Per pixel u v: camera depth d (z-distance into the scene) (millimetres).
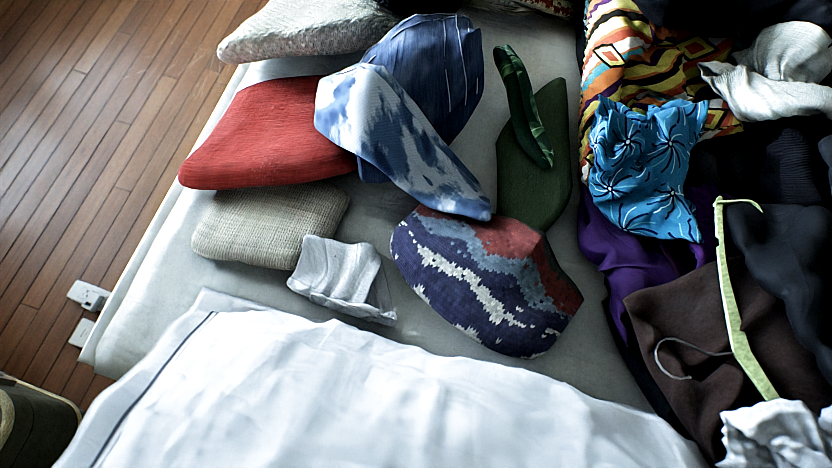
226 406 504
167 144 1605
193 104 1663
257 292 792
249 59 874
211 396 515
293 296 788
